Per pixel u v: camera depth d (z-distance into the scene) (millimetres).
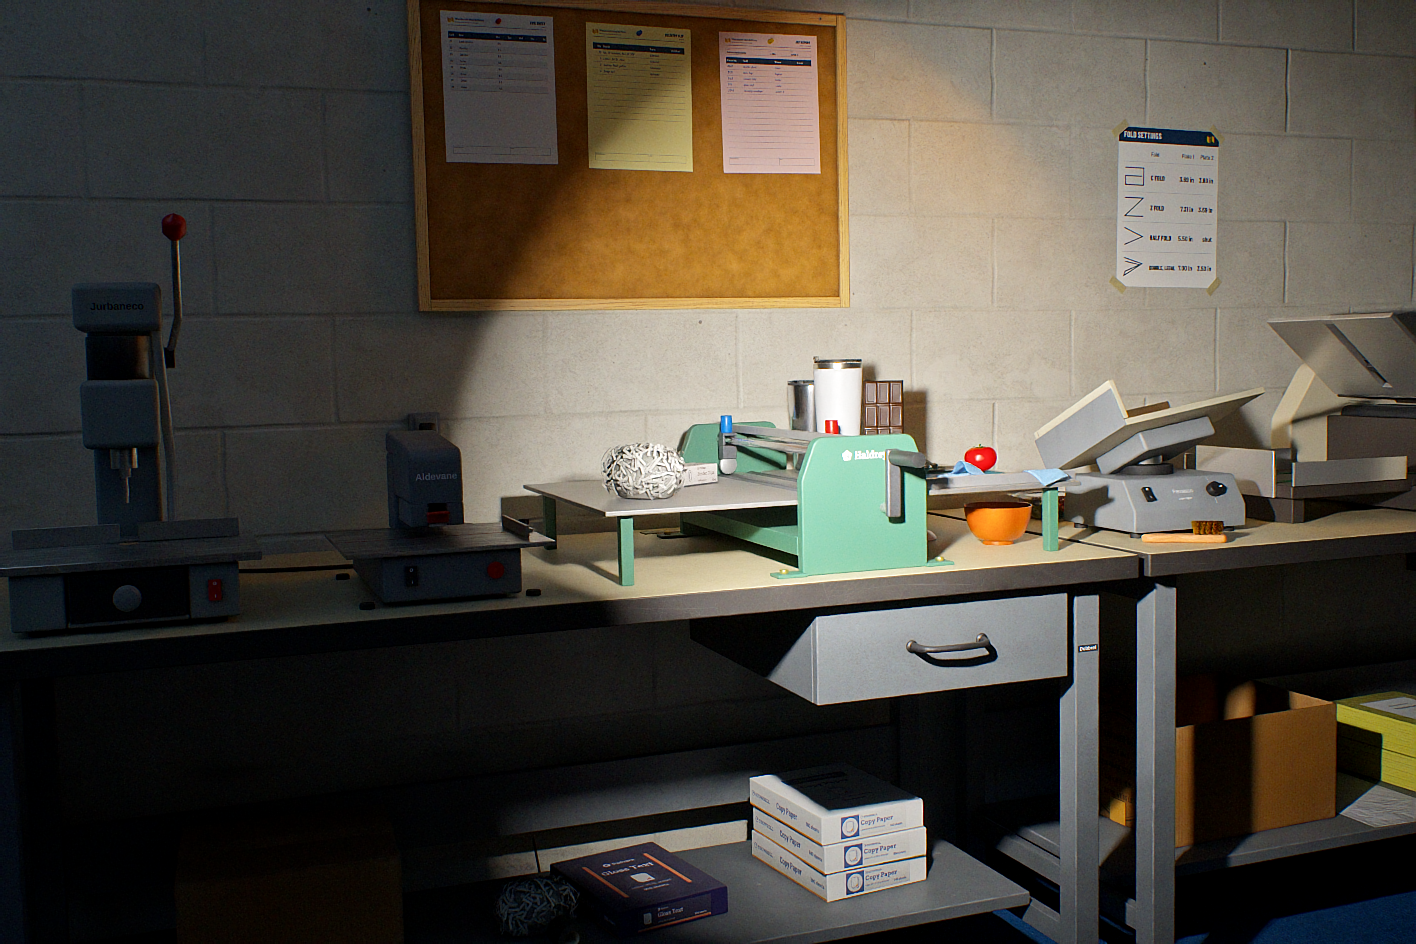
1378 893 3098
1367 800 3029
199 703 2584
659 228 2822
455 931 2441
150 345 2110
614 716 2872
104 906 2550
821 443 2194
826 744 2934
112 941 2430
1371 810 2964
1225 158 3317
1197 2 3258
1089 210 3193
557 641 2818
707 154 2847
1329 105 3415
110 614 1847
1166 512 2553
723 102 2851
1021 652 2321
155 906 2581
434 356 2692
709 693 2943
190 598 1885
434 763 2746
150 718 2556
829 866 2528
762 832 2740
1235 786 2817
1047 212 3154
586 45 2743
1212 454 2866
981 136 3081
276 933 2201
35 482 2462
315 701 2658
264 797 2637
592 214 2771
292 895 2204
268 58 2550
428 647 2727
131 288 2045
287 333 2594
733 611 2101
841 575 2202
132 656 1807
